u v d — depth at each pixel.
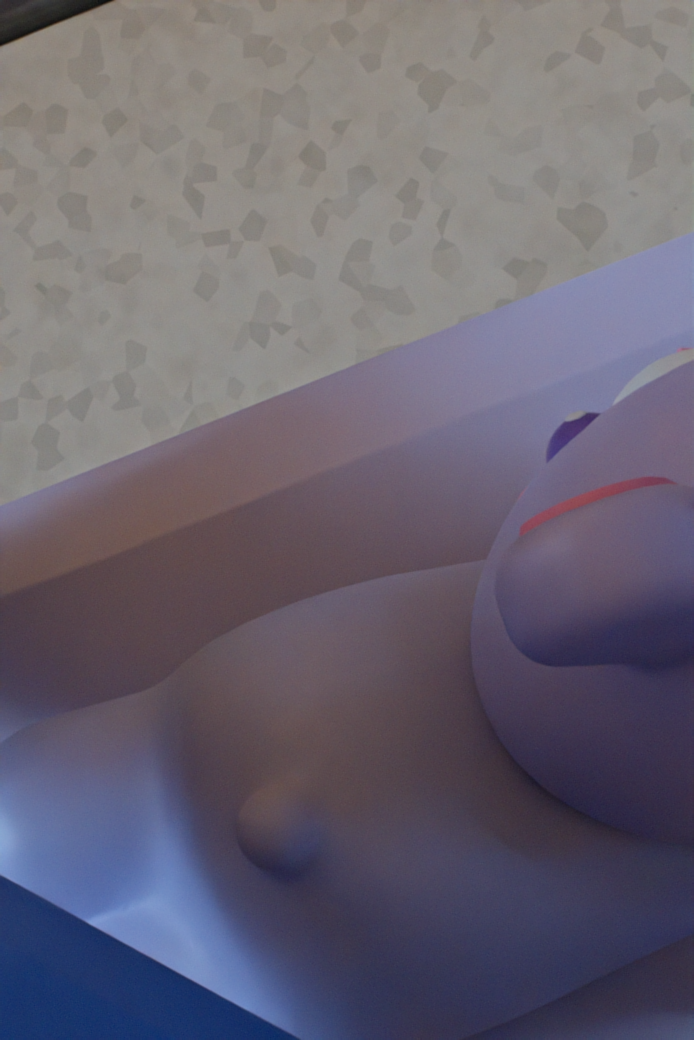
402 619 0.113
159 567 0.134
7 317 0.224
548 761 0.104
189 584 0.134
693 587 0.087
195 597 0.133
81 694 0.134
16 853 0.119
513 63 0.216
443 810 0.109
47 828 0.119
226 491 0.135
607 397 0.130
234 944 0.112
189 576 0.134
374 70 0.219
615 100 0.213
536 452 0.130
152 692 0.121
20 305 0.224
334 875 0.108
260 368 0.217
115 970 0.086
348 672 0.111
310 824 0.107
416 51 0.218
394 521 0.131
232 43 0.222
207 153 0.221
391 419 0.134
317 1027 0.112
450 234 0.215
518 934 0.110
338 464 0.133
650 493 0.088
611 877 0.112
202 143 0.222
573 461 0.104
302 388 0.140
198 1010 0.087
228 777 0.111
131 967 0.087
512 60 0.216
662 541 0.087
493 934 0.110
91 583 0.135
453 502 0.131
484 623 0.106
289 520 0.133
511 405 0.131
